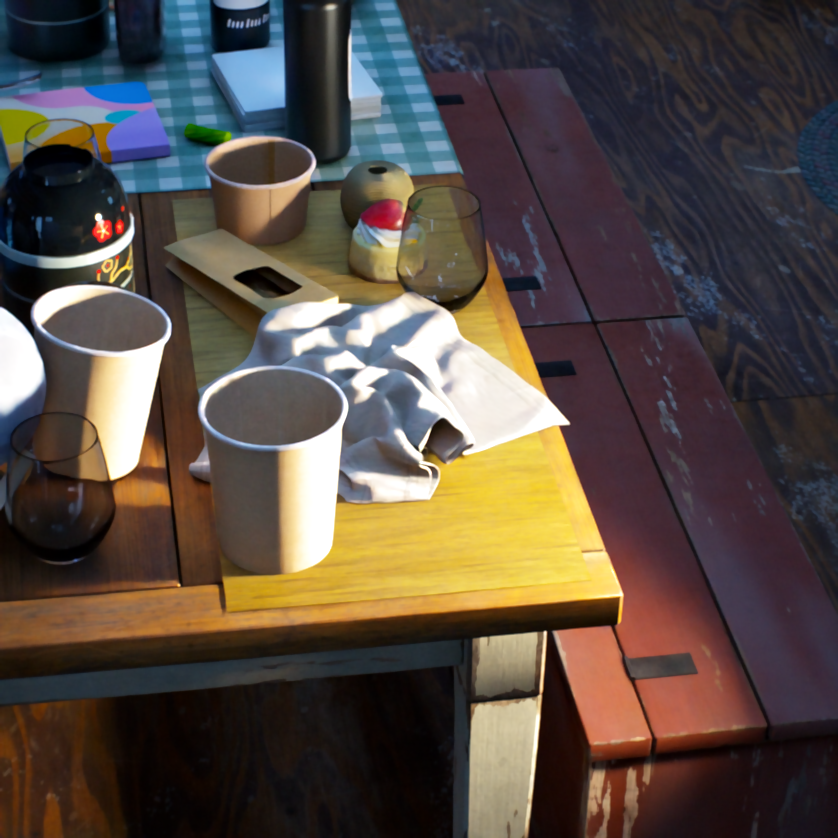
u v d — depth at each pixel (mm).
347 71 2273
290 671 1824
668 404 2481
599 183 2943
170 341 2012
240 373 1719
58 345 1731
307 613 1676
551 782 2213
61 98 2403
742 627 2141
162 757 2621
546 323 2630
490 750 1885
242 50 2547
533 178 2953
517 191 2919
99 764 2608
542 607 1695
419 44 4428
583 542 1759
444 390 1940
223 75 2447
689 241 3739
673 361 2560
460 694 1884
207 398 1694
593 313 2651
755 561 2233
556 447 1874
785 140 4084
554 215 2863
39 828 2513
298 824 2528
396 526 1772
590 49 4423
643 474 2362
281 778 2594
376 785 2586
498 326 2041
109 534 1758
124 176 2288
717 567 2223
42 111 2375
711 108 4196
